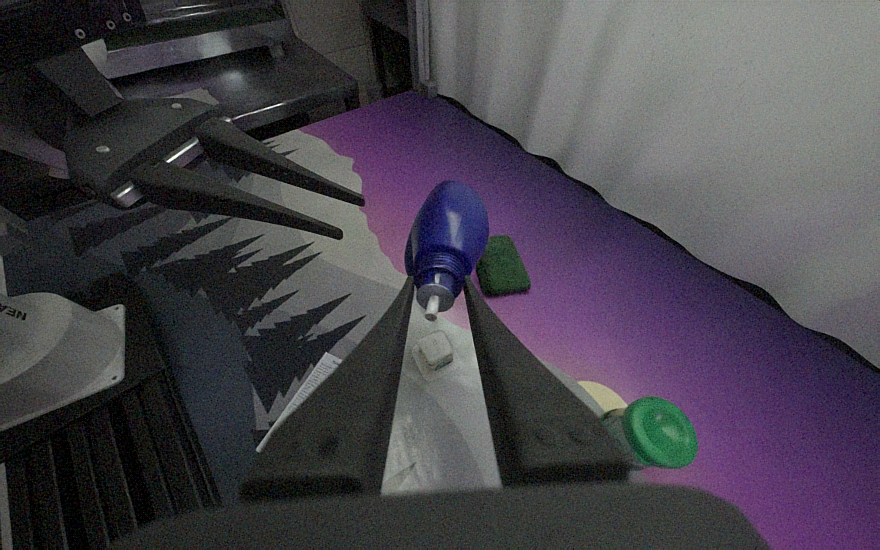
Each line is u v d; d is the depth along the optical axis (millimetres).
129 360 406
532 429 66
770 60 419
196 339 473
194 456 375
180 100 231
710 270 605
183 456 355
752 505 389
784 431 442
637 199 655
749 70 437
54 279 519
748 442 431
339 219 631
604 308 543
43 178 623
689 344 512
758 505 390
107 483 337
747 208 516
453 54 844
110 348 396
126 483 338
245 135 230
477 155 780
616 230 654
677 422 347
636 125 585
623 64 546
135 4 200
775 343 521
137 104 218
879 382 491
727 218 548
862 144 392
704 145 524
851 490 404
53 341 341
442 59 867
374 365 89
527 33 656
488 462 401
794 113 426
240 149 224
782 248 519
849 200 432
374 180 705
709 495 51
